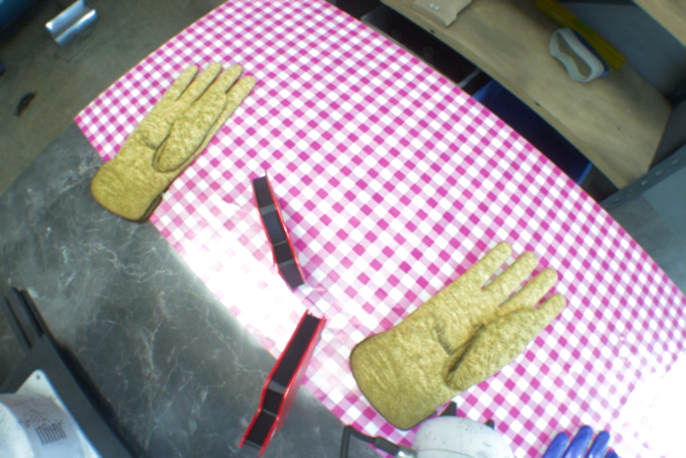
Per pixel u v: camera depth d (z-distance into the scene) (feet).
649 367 1.100
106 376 1.076
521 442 1.031
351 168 1.343
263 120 1.407
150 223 1.262
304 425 1.056
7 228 1.239
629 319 1.165
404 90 1.469
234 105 1.395
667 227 3.067
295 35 1.566
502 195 1.322
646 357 1.114
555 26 2.764
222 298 1.179
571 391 1.084
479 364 1.049
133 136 1.331
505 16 2.758
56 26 4.846
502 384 1.098
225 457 1.011
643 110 2.497
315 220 1.275
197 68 1.467
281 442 1.035
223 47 1.540
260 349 1.131
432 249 1.249
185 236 1.246
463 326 1.116
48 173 1.325
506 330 1.073
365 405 1.078
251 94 1.449
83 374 1.072
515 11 2.793
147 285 1.187
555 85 2.514
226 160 1.346
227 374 1.101
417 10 2.692
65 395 0.938
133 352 1.109
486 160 1.370
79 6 4.937
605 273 1.226
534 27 2.734
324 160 1.352
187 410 1.056
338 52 1.533
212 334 1.142
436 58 4.047
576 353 1.128
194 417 1.050
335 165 1.346
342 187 1.317
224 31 1.577
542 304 1.163
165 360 1.107
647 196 3.084
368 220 1.279
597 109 2.460
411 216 1.287
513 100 3.933
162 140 1.317
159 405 1.056
